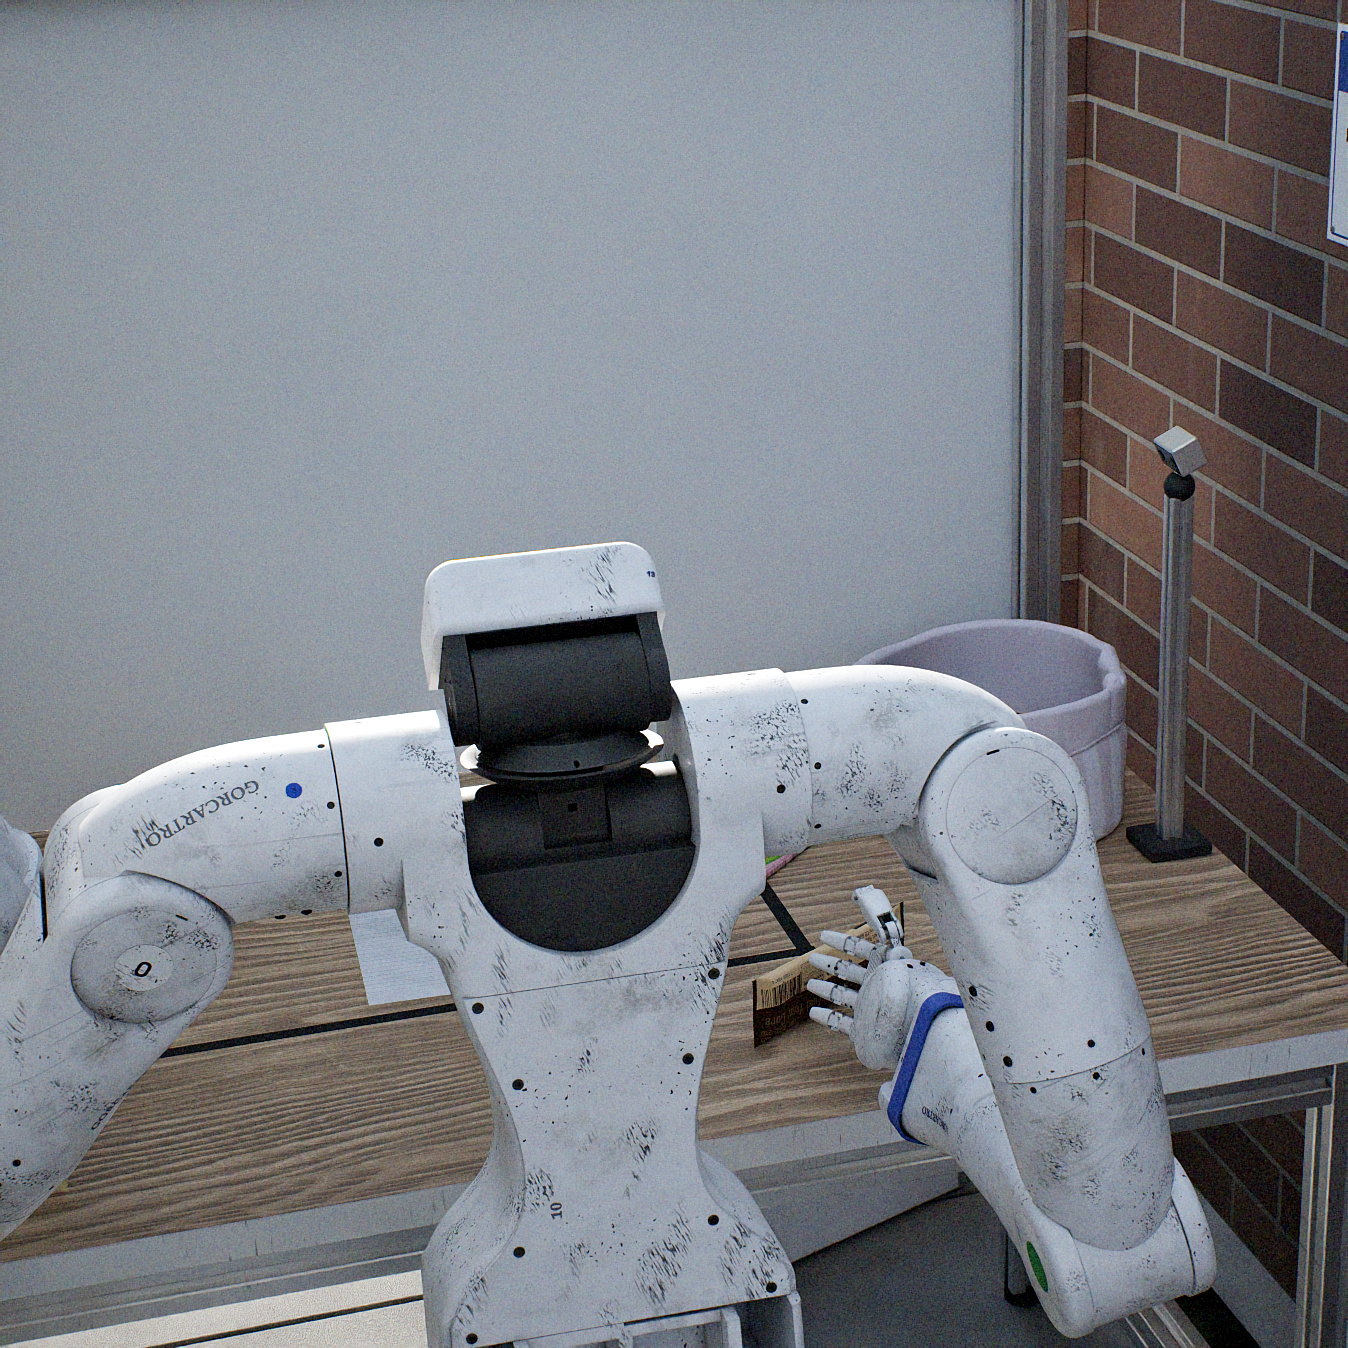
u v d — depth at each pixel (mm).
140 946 1349
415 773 1361
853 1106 2038
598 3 2444
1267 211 2728
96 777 2578
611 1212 1431
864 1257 3136
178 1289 1949
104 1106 1390
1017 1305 3031
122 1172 1991
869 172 2567
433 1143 2012
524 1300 1431
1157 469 3073
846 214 2576
